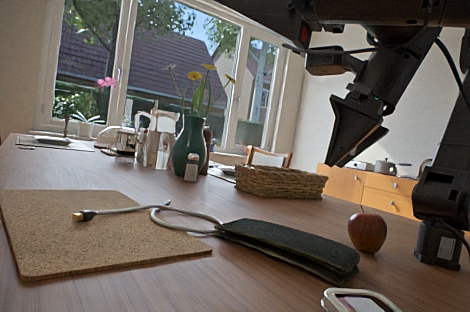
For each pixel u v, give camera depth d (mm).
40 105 2721
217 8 3480
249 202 758
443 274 444
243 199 785
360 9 170
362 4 167
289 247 386
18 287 253
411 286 381
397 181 2645
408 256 507
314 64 401
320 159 3932
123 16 2990
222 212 614
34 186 593
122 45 3021
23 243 327
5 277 264
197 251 378
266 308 278
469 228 453
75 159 1047
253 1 241
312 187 952
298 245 392
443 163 480
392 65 353
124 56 3046
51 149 1227
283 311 278
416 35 336
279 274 357
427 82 2949
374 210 929
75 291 259
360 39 3602
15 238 336
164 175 990
